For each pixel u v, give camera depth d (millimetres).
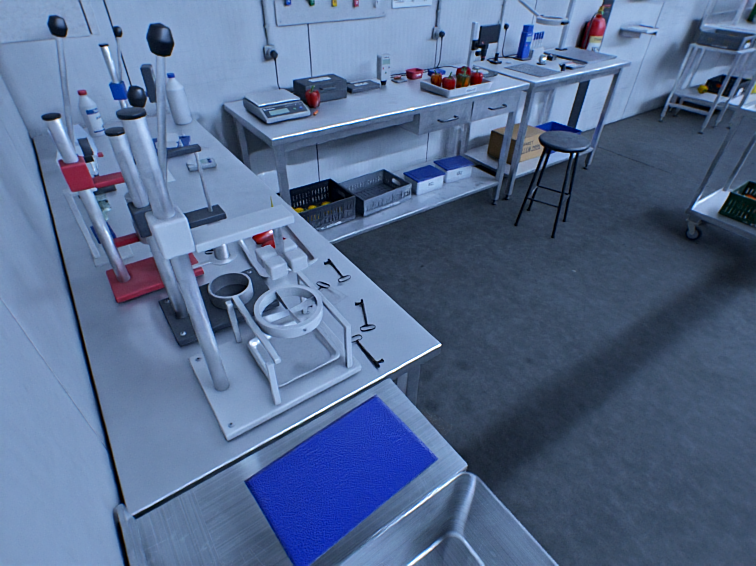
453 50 3099
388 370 950
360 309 1101
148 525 696
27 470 425
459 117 2615
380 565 754
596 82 4314
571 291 2556
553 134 2821
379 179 3099
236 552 668
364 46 2692
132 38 2009
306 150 2840
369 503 726
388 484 752
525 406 1928
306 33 2449
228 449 799
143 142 553
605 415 1899
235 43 2268
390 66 2651
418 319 2350
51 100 1958
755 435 1834
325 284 1177
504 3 2979
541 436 1814
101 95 2055
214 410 836
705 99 4551
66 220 1410
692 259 2831
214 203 1513
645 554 1474
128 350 982
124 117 527
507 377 2053
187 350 985
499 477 1674
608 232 3072
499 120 3778
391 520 708
